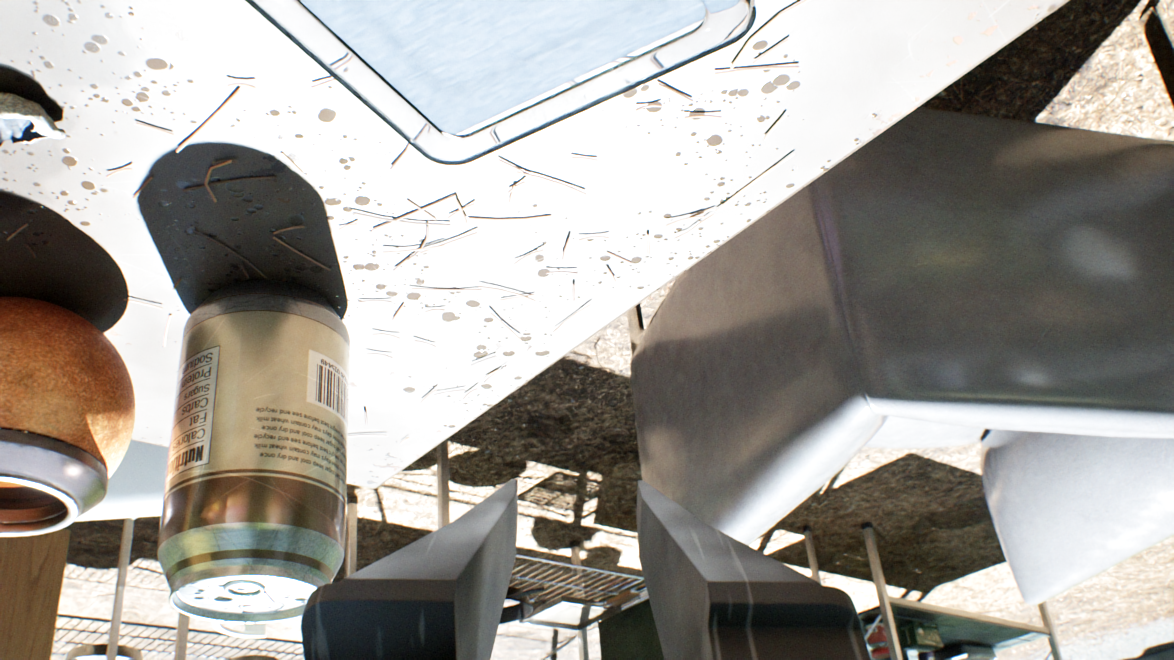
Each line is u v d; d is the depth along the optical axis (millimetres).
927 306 1250
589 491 3203
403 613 210
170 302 457
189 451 407
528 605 3067
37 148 373
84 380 414
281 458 404
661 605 258
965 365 1226
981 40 366
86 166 383
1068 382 1255
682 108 382
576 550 3525
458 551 231
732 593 212
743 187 423
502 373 531
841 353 1220
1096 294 1330
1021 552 1842
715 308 1555
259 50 344
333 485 418
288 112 368
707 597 214
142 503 946
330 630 212
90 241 418
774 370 1365
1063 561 1773
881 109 391
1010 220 1355
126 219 409
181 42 339
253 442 404
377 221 422
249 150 382
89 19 328
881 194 1321
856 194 1312
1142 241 1400
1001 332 1260
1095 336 1297
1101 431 1295
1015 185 1392
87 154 378
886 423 1761
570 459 3011
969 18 357
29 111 345
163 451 938
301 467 407
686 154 403
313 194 405
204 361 424
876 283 1249
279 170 393
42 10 324
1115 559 1716
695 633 227
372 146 386
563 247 447
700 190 422
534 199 418
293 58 348
